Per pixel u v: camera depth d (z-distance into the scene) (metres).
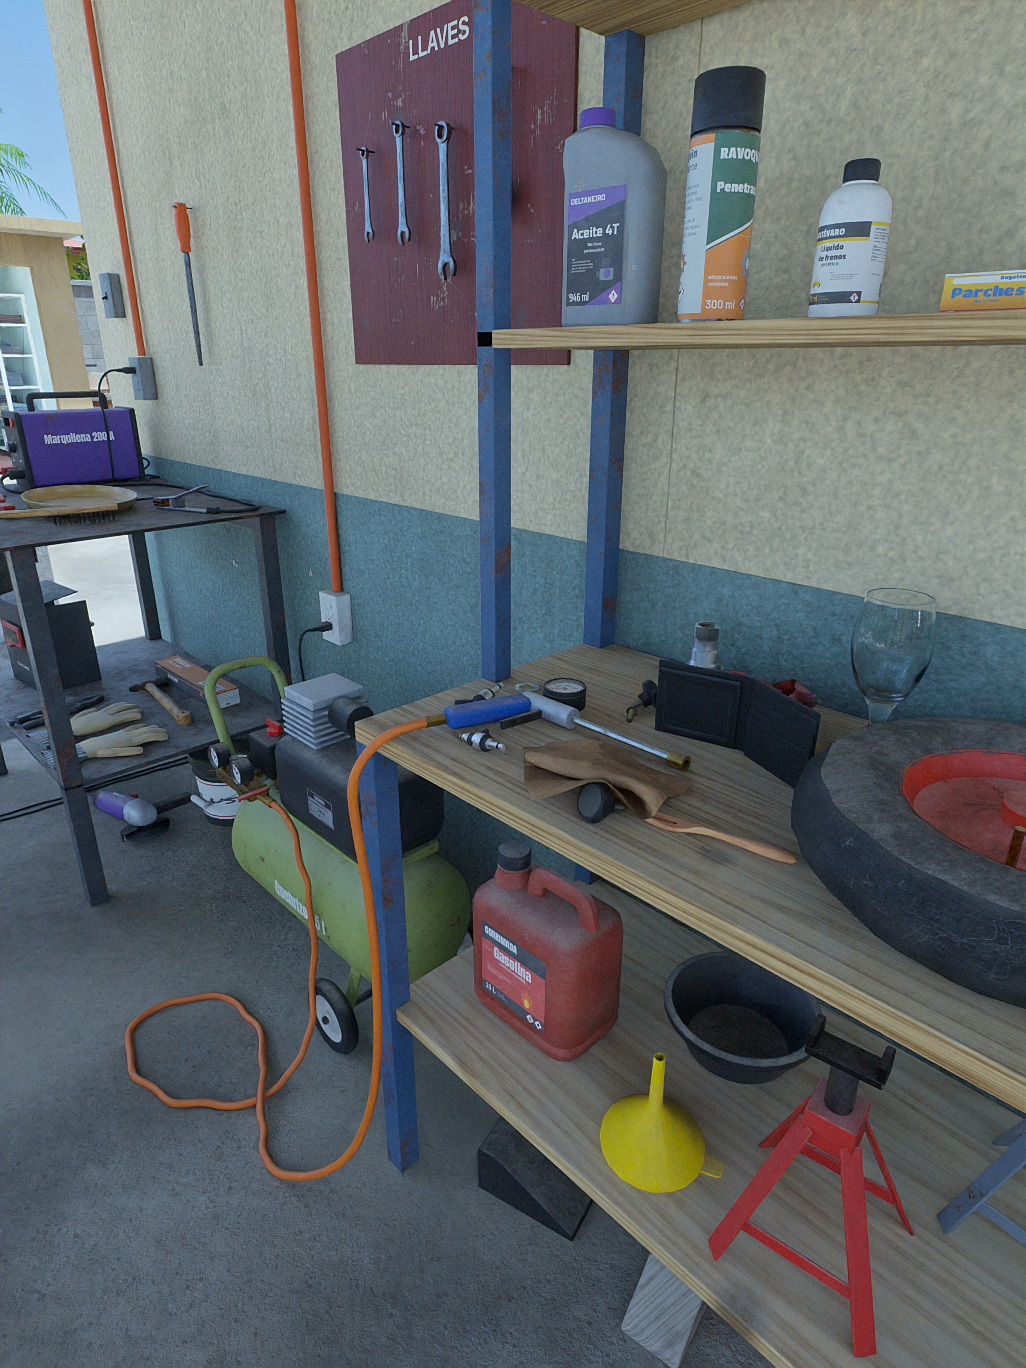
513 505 1.369
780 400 0.987
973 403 0.839
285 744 1.475
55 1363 1.006
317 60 1.440
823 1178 0.894
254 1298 1.075
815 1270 0.759
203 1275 1.102
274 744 1.596
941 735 0.759
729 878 0.686
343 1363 1.005
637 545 1.201
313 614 1.960
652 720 0.988
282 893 1.550
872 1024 0.562
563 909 1.034
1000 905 0.527
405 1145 1.226
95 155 2.192
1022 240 0.774
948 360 0.845
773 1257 0.815
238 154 1.696
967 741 0.756
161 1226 1.165
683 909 0.665
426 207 1.327
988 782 0.737
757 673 1.104
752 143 0.745
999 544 0.855
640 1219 0.851
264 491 1.980
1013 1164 0.796
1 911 1.832
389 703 1.812
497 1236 1.151
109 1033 1.499
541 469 1.302
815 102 0.874
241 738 2.227
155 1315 1.056
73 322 8.889
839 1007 0.579
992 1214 0.810
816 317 0.672
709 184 0.756
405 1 1.257
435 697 1.056
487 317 0.938
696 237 0.778
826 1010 1.125
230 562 2.223
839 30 0.840
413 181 1.333
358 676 1.880
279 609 1.975
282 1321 1.049
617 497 1.166
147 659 2.474
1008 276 0.615
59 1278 1.099
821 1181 0.891
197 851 2.055
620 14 0.908
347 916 1.395
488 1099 1.003
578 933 0.993
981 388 0.830
